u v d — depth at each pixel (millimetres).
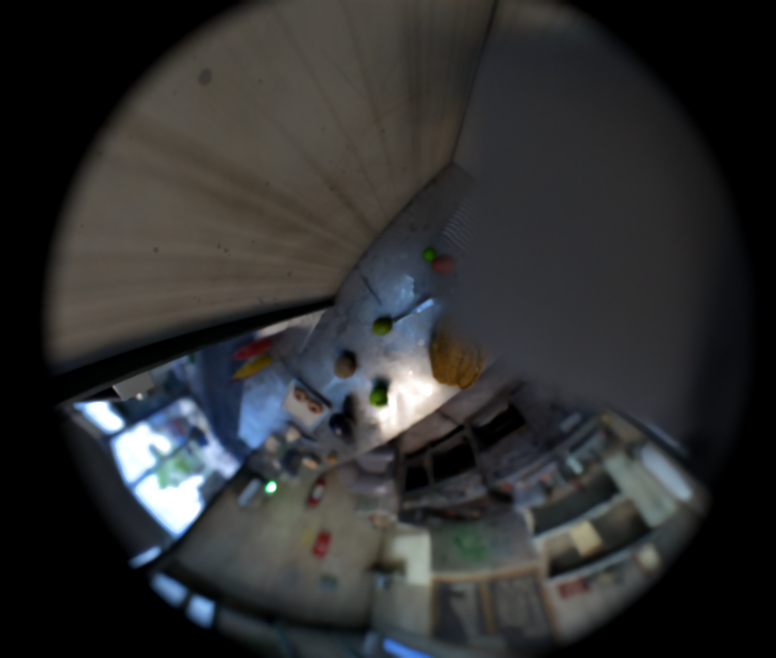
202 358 2150
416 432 1834
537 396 1095
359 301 492
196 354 2173
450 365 361
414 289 467
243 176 73
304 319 529
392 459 1405
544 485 748
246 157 62
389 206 344
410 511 1177
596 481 444
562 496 567
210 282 109
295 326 542
